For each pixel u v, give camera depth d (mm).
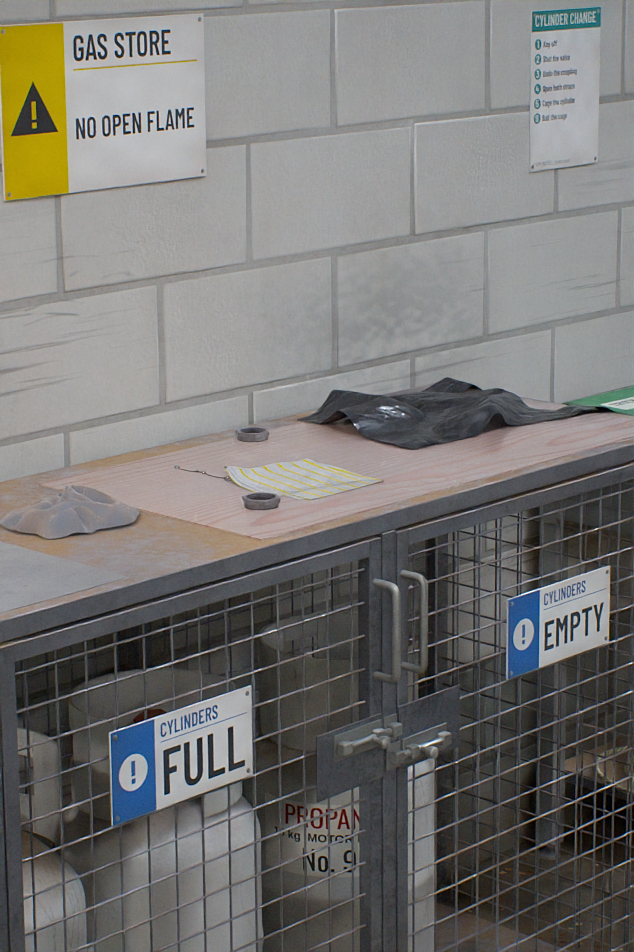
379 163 4202
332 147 4110
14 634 2976
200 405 3978
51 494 3569
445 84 4294
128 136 3765
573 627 3830
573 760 4779
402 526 3481
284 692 3782
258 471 3659
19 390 3691
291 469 3677
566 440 3871
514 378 4569
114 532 3354
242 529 3352
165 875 3481
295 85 4021
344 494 3540
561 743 4279
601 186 4671
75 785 3558
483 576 4594
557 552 4207
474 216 4408
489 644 4355
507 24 4391
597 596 3864
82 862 3519
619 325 4784
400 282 4290
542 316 4600
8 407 3680
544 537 4609
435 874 3680
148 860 3225
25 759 3754
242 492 3557
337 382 4210
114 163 3753
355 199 4171
